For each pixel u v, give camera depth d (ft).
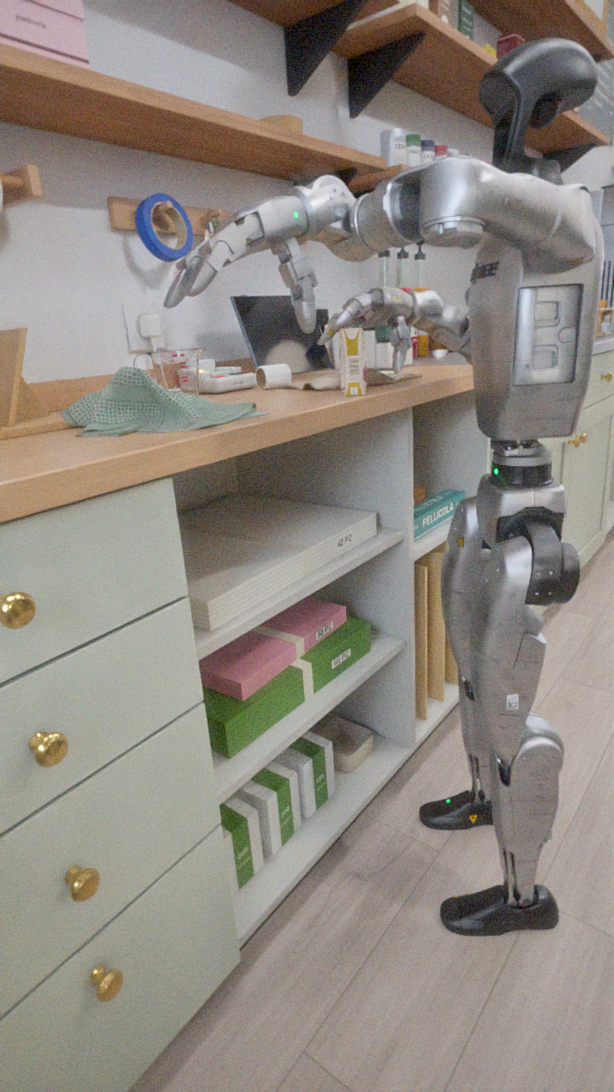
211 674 3.360
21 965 2.102
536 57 2.398
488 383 2.834
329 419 2.944
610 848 3.995
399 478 3.886
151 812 2.471
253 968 3.401
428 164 1.926
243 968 3.405
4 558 1.837
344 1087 2.843
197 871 2.749
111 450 2.144
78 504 2.002
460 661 3.809
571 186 2.192
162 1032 2.731
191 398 3.086
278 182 4.701
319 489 4.314
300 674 3.530
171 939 2.683
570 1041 2.960
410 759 4.929
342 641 3.822
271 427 2.627
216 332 4.445
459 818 4.215
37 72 2.586
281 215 2.005
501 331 2.646
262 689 3.368
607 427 7.557
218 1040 3.067
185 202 4.062
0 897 1.999
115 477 2.055
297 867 3.588
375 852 4.089
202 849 2.753
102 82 2.814
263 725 3.339
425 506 4.584
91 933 2.323
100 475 2.009
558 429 2.814
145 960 2.575
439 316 3.457
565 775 4.646
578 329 2.594
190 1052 3.024
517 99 2.444
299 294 2.269
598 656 6.191
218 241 1.908
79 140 3.441
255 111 4.413
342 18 4.211
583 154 8.357
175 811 2.579
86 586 2.073
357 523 3.732
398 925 3.585
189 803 2.639
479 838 4.141
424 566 4.413
